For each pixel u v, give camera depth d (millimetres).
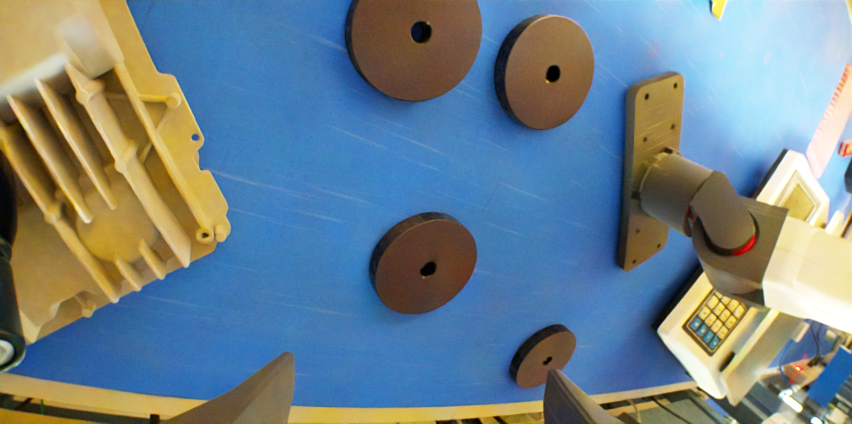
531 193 341
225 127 222
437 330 364
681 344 489
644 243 424
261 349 295
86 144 171
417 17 228
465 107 282
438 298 328
